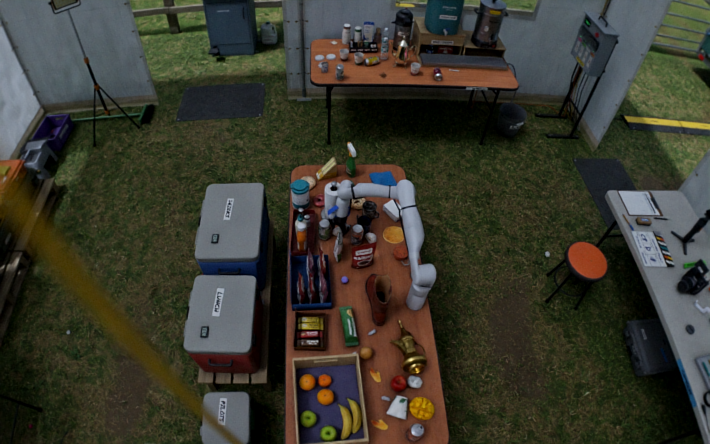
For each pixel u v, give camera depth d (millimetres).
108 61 3969
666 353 2643
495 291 3155
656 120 4549
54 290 3026
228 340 2177
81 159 3907
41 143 3727
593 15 3480
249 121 4262
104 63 3981
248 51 4999
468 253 3361
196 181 3751
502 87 3515
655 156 4202
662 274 2391
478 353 2853
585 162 4064
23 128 3967
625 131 4435
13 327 2799
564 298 3120
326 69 3516
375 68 3599
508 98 4602
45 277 3091
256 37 5174
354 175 2792
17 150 3879
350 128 4227
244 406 2318
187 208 3562
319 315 2197
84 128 4194
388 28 3922
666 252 2477
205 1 4445
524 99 4613
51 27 3583
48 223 3419
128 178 3760
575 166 4025
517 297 3125
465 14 3807
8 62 3622
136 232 3394
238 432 2225
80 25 3618
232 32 4779
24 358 2670
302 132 4173
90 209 3527
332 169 2738
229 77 4740
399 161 3963
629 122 4475
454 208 3623
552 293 3026
